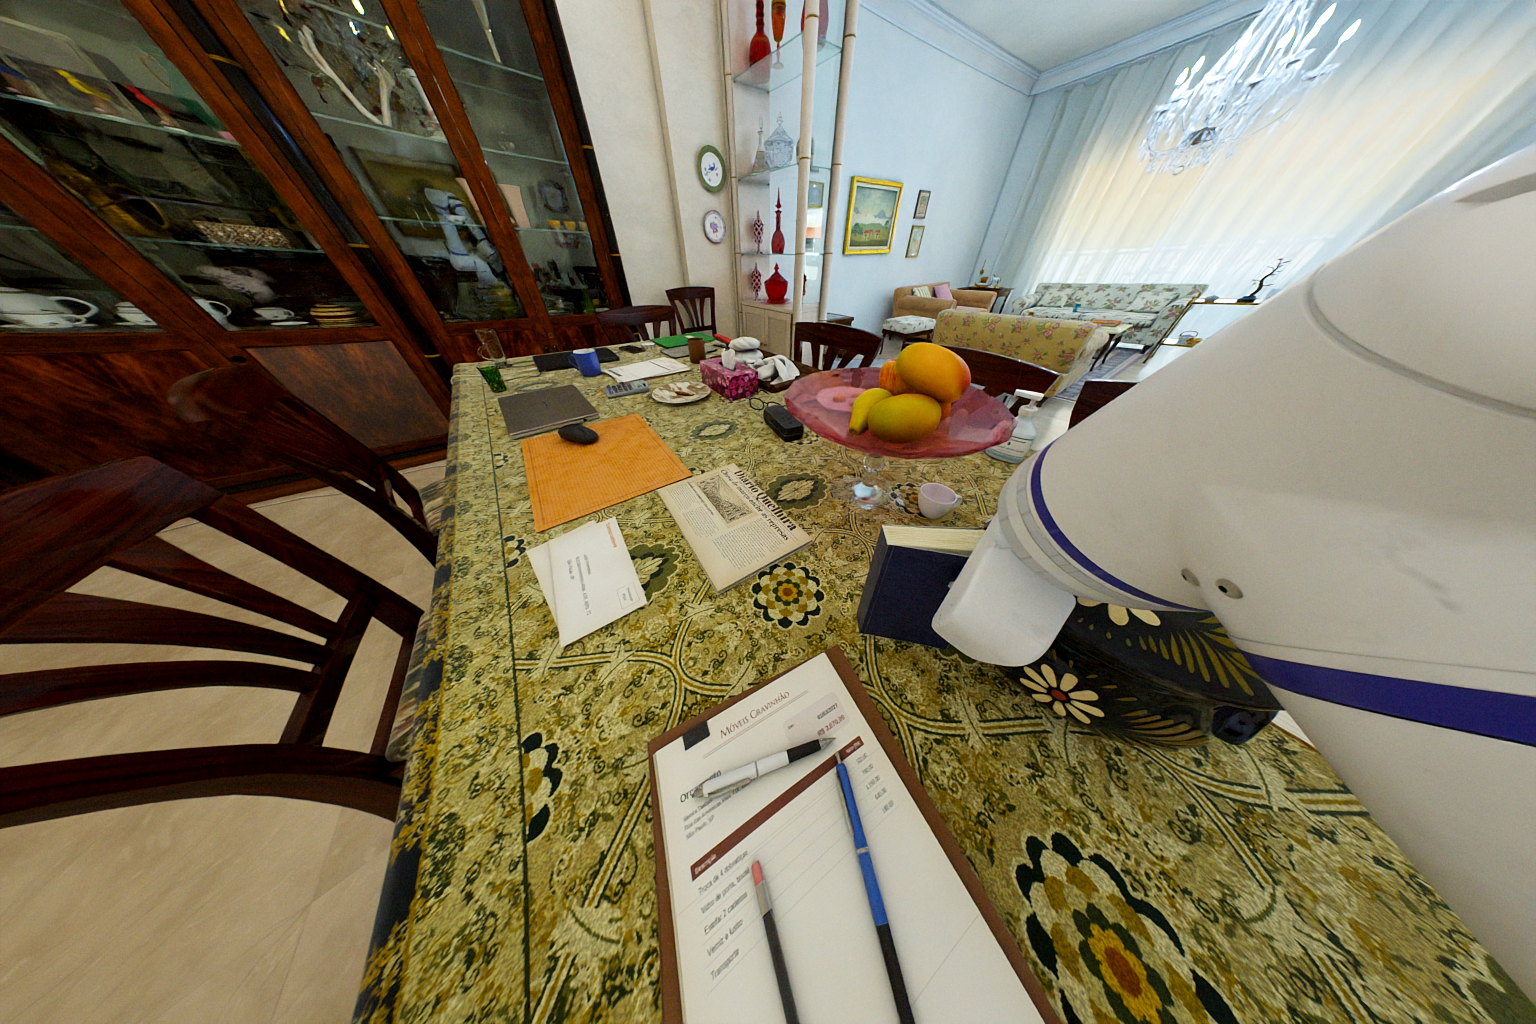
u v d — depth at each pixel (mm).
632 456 792
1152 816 304
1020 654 210
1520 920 82
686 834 276
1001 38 3851
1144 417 123
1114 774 324
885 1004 223
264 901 774
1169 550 125
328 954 716
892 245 4504
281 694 1082
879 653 408
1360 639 87
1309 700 99
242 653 1192
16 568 438
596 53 2150
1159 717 281
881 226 4203
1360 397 80
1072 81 4636
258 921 756
